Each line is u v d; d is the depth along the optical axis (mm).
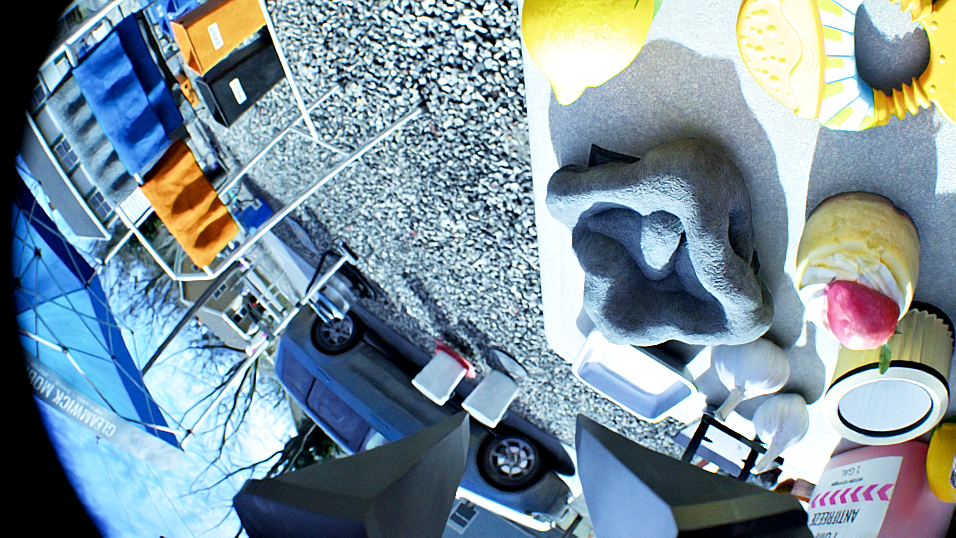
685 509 68
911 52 136
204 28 1596
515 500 4403
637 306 302
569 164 332
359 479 77
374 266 3662
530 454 4729
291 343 5585
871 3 136
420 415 5007
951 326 196
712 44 204
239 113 2009
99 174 905
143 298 20961
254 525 65
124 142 843
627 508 88
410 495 87
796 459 429
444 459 110
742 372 307
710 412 447
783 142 216
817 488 360
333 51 1835
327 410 6131
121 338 3332
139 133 877
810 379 327
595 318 312
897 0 126
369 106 1971
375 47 1655
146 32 869
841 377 235
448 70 1506
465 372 3846
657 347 413
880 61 151
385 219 2788
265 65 2033
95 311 3506
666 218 259
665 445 2778
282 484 68
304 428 16320
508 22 1215
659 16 211
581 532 11657
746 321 260
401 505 81
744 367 305
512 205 1854
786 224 250
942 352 189
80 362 2581
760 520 63
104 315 3484
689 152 233
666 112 252
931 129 151
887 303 171
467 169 1879
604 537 102
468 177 1914
